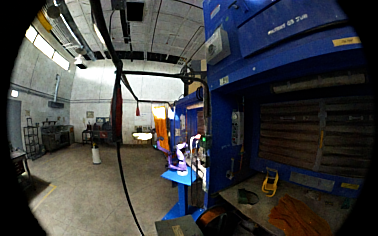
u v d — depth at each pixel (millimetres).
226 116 877
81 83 4248
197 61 1669
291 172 580
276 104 822
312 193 403
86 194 1155
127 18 1630
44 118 1734
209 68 817
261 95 804
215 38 602
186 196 1309
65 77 3084
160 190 1989
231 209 955
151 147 5468
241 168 975
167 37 4914
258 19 335
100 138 4439
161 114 6487
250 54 436
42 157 1163
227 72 629
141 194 1747
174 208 1465
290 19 193
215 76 751
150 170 2899
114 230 710
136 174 2541
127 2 1160
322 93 378
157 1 2488
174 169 1421
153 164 3357
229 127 891
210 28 771
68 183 1120
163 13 3182
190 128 2328
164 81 6548
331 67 145
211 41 648
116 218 952
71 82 3779
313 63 211
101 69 4818
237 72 549
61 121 3107
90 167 2234
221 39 553
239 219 1057
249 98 955
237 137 822
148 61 6081
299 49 219
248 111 1004
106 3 1753
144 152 4545
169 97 6691
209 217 542
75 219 472
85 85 4396
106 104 5082
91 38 3311
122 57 5378
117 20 2920
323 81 235
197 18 3593
